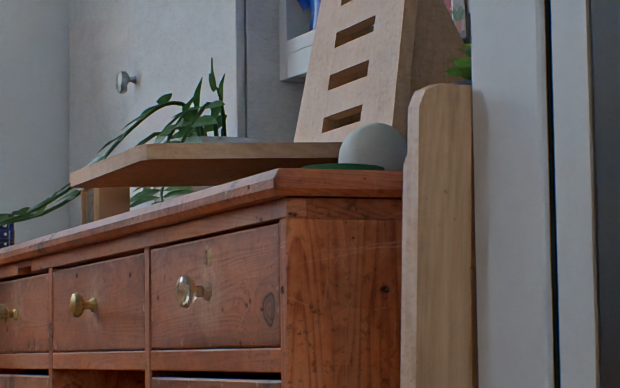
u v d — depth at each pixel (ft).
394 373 5.290
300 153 6.815
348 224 5.278
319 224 5.245
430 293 4.406
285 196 5.209
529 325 4.187
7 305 8.843
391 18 7.224
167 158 6.623
